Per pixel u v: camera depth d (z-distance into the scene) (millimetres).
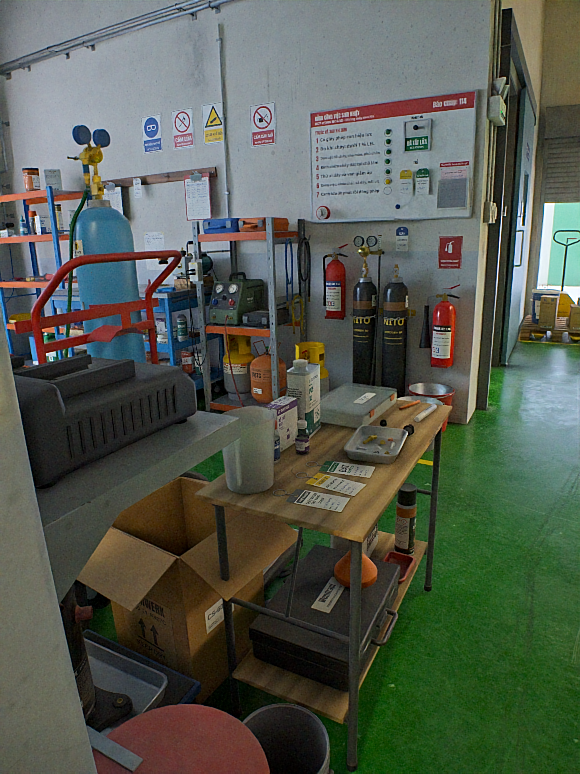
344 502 1023
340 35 2981
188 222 3852
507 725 1226
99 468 409
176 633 1266
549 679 1352
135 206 4052
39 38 4074
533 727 1216
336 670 1141
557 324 5886
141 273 4205
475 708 1279
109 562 1209
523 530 2066
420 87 2857
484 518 2167
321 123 3162
